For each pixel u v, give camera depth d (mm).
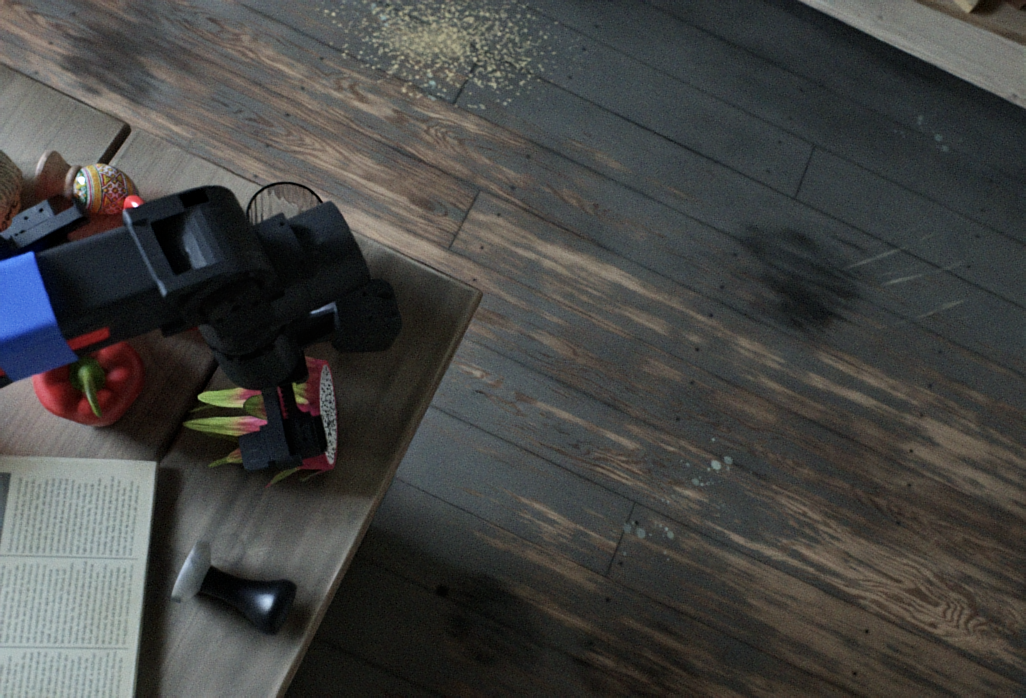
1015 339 2154
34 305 635
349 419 1022
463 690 1737
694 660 1819
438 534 1818
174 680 916
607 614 1820
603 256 2057
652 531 1885
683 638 1829
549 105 2155
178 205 681
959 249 2207
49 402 918
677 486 1922
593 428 1932
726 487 1937
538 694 1755
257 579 956
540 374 1951
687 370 2005
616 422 1944
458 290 1088
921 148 2280
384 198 2019
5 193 980
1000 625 1937
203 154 1986
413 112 2095
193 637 931
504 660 1765
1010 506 2023
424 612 1769
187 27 2073
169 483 972
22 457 949
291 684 1695
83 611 914
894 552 1950
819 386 2041
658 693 1789
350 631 1738
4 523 927
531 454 1895
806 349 2064
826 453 1995
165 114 2001
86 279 654
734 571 1885
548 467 1892
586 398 1950
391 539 1801
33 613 907
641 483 1912
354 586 1764
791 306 2091
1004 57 2139
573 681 1772
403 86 2111
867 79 2319
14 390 977
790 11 2348
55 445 967
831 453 1997
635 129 2171
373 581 1772
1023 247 2237
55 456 963
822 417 2019
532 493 1871
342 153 2037
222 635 935
